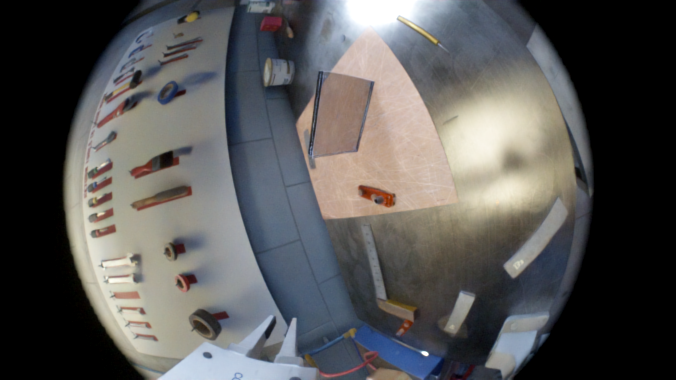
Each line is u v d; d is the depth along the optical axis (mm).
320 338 536
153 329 181
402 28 201
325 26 369
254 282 479
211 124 508
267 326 108
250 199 555
